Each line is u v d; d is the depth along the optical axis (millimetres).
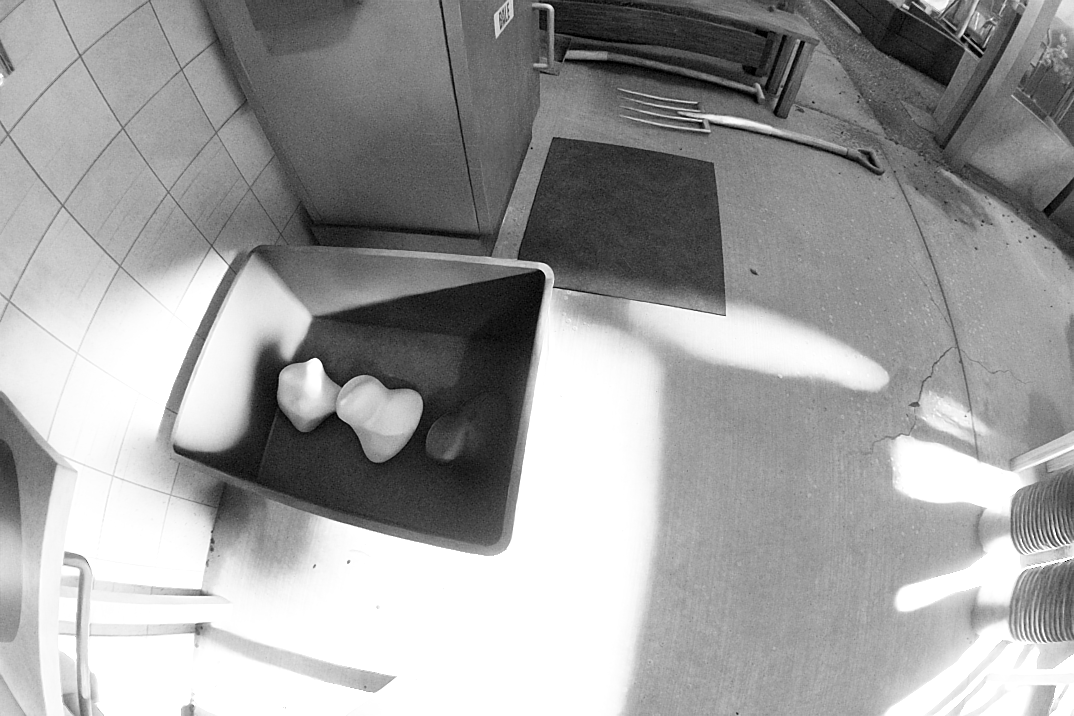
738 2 1061
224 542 659
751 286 938
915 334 891
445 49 475
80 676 136
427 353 847
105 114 302
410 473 740
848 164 1195
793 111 1323
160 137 425
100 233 362
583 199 1041
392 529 463
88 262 350
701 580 664
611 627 631
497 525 704
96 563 352
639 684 582
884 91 1570
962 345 880
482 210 767
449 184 716
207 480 660
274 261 685
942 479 718
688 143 1173
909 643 559
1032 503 487
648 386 827
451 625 628
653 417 799
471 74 520
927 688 496
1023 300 977
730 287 935
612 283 927
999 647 490
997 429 763
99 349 393
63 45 171
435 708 555
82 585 183
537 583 666
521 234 993
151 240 469
